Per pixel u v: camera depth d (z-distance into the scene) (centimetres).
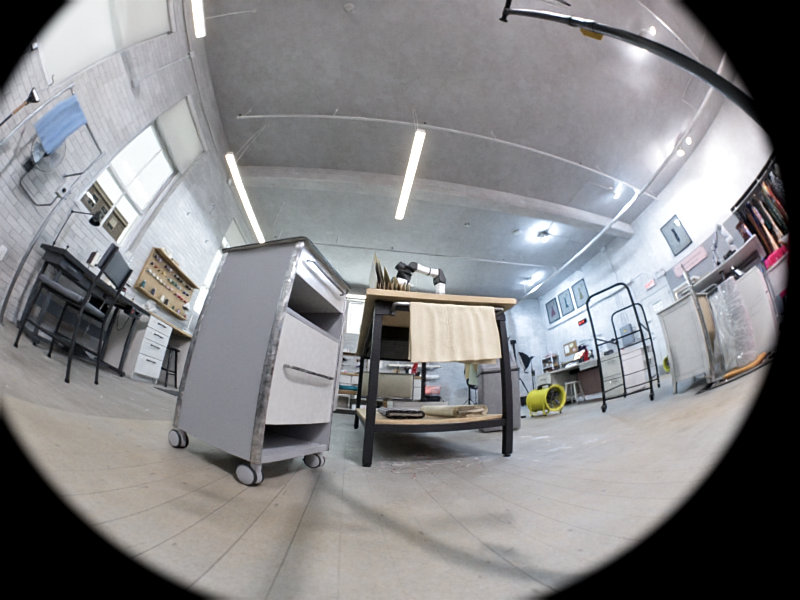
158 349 209.5
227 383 63.9
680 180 302.2
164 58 176.6
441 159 418.4
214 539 15.1
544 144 358.4
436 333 108.1
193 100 267.5
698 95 143.4
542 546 13.7
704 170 225.2
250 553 14.5
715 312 71.2
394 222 571.8
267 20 217.0
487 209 466.9
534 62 242.6
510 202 448.9
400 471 77.1
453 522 31.2
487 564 13.2
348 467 79.9
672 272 335.5
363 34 244.3
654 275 390.6
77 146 115.4
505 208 459.0
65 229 122.6
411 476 70.1
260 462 47.4
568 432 107.6
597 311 576.0
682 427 31.7
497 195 456.1
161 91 200.4
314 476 63.3
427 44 251.0
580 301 656.6
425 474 72.1
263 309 76.9
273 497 39.9
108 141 152.7
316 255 98.3
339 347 106.1
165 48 168.5
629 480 22.5
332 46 259.9
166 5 125.2
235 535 18.5
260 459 47.9
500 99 306.6
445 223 562.1
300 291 98.7
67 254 96.2
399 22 226.5
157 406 102.3
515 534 20.6
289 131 383.4
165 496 21.9
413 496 49.7
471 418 100.7
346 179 437.9
